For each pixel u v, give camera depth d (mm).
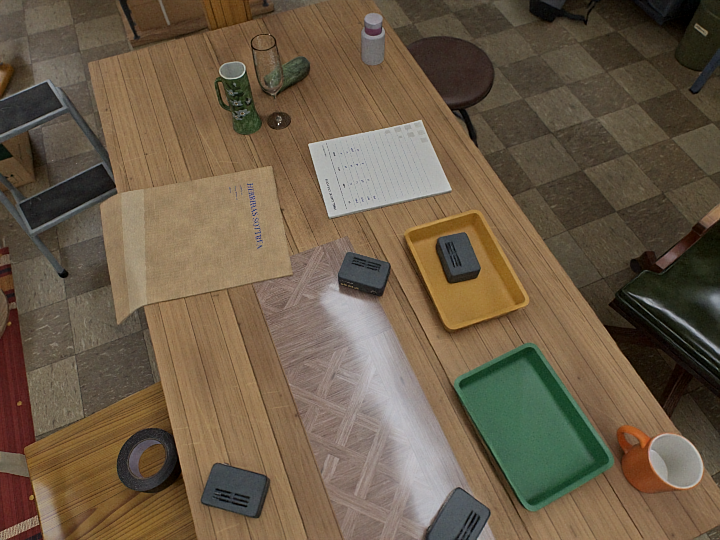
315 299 973
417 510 793
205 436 851
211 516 791
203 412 871
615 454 833
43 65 2410
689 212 1968
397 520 786
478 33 2505
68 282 1834
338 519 787
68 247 1908
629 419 860
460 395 837
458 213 1072
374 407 872
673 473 796
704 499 799
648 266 1750
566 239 1911
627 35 2491
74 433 1131
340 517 788
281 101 1239
